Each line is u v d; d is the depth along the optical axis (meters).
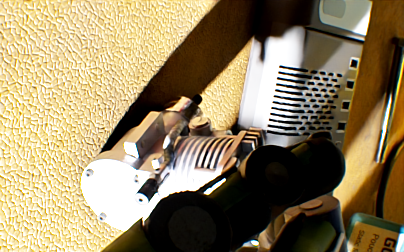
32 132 0.338
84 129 0.366
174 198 0.216
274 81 0.473
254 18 0.480
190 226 0.213
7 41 0.315
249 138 0.355
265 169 0.229
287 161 0.233
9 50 0.317
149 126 0.363
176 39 0.415
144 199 0.331
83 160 0.371
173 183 0.352
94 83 0.366
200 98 0.424
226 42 0.458
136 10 0.381
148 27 0.392
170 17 0.406
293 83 0.475
